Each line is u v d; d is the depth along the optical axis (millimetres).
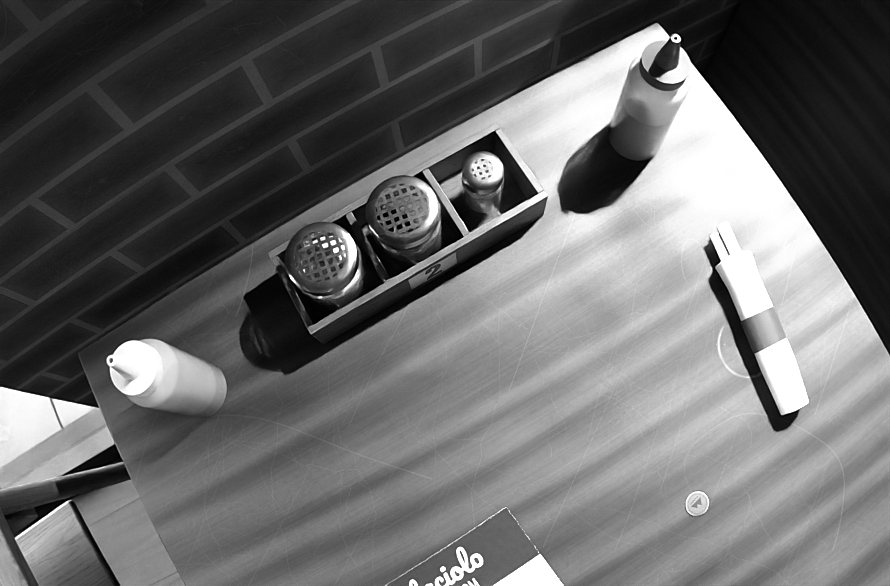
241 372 692
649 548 625
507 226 678
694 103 739
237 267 720
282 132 650
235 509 657
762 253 692
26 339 693
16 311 634
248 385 688
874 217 884
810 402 649
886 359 653
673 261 695
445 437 665
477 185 641
